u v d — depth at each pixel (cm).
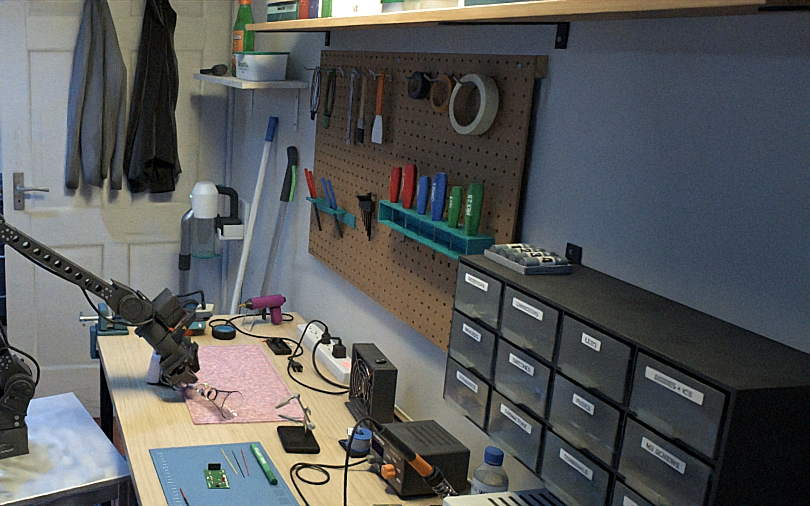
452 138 137.7
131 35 281.6
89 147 277.0
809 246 78.0
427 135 146.1
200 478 136.5
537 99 118.5
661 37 95.4
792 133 79.4
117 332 203.7
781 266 80.9
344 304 191.9
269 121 238.3
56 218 293.1
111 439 217.2
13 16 274.1
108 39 268.9
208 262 306.0
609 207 104.4
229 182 293.2
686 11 72.4
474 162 131.1
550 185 116.0
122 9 279.0
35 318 302.0
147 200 297.7
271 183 246.0
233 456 143.8
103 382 212.9
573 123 110.9
